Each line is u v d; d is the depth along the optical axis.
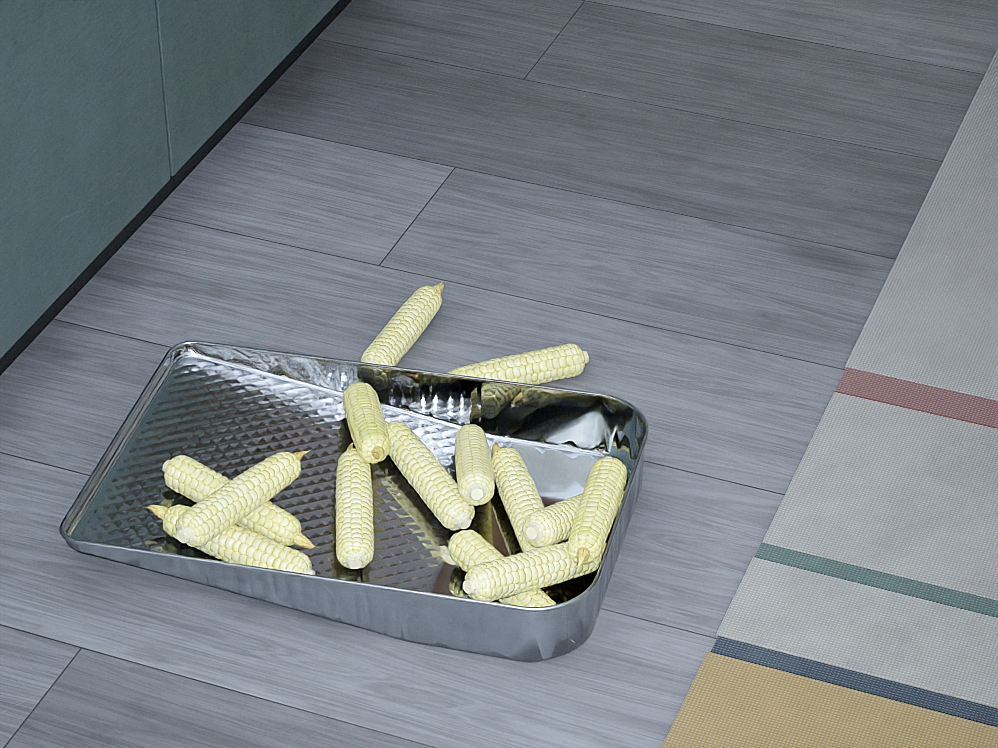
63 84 2.082
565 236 2.409
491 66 2.676
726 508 2.078
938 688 1.899
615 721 1.875
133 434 2.094
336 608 1.940
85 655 1.932
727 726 1.865
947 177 2.490
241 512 1.959
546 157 2.527
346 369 2.154
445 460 2.120
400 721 1.874
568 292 2.332
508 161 2.520
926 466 2.117
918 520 2.059
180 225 2.423
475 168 2.509
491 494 2.021
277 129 2.570
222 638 1.948
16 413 2.180
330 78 2.655
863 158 2.526
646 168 2.510
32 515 2.068
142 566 1.965
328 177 2.495
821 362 2.244
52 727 1.869
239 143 2.547
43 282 2.125
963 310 2.303
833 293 2.332
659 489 2.098
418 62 2.683
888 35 2.733
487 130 2.569
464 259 2.377
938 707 1.882
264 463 1.993
